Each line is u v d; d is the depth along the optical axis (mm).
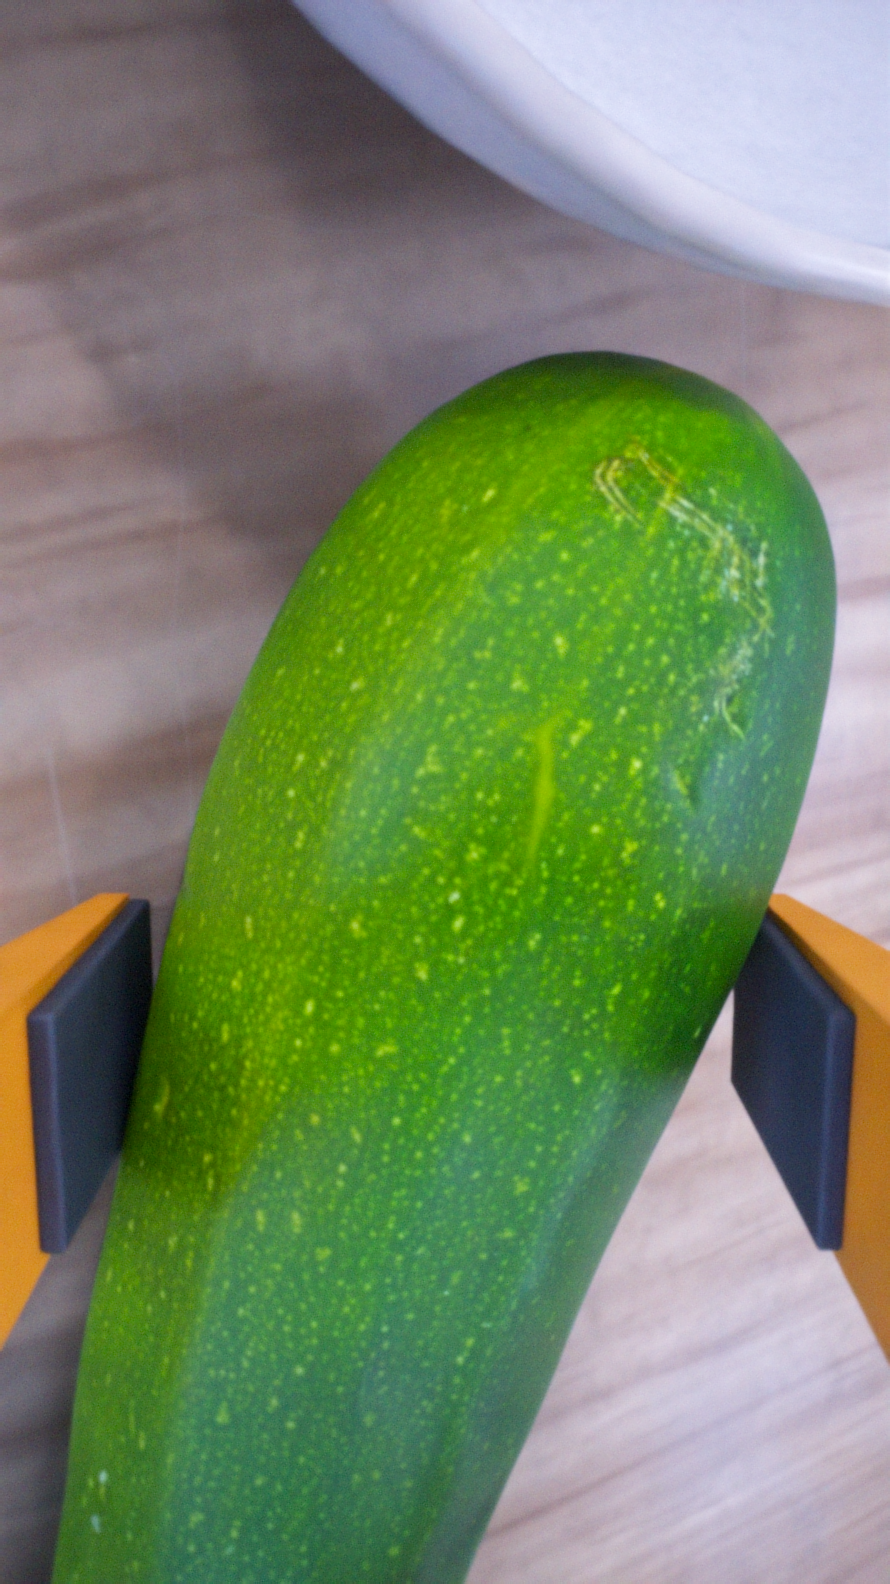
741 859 103
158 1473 109
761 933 119
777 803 106
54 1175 99
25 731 127
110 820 132
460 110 81
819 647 106
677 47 128
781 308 161
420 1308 104
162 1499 109
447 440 104
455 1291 104
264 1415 106
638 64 125
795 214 109
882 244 100
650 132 118
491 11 118
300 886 100
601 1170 107
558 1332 116
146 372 126
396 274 137
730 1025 178
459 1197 102
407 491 103
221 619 134
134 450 127
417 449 106
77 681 128
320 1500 107
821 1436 202
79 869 132
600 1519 182
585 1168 105
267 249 130
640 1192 175
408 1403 107
